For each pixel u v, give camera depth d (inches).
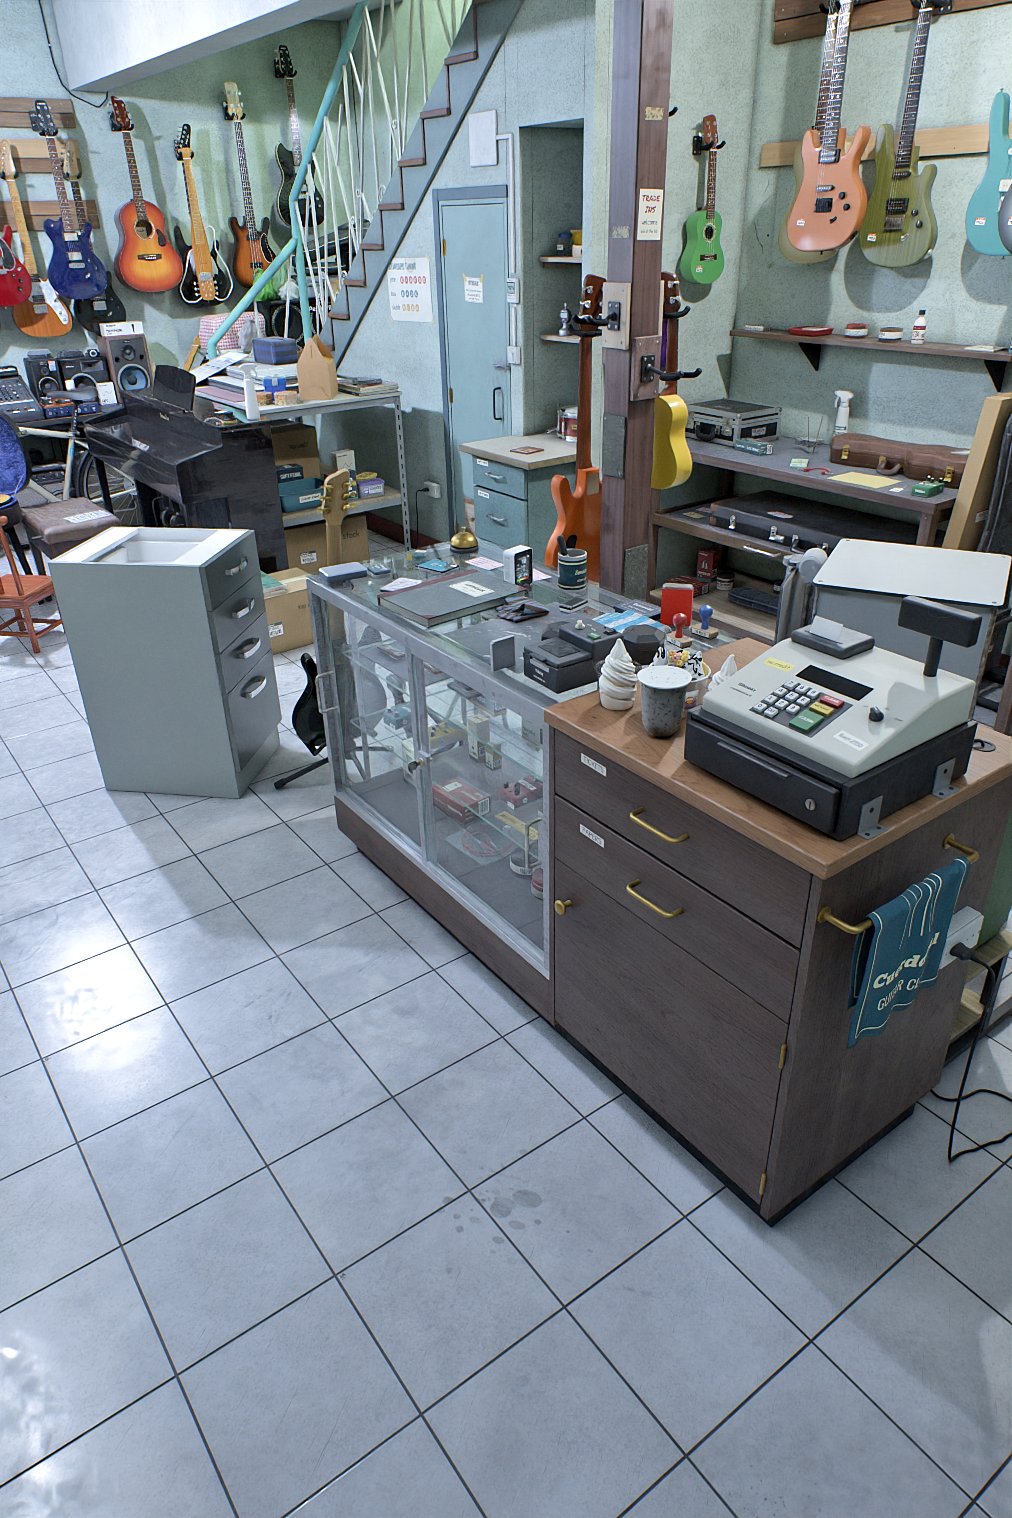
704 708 64.93
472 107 169.81
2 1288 72.61
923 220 142.86
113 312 241.11
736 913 64.47
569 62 149.34
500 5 156.11
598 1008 82.51
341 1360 67.39
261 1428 63.72
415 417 214.43
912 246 145.26
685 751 65.61
